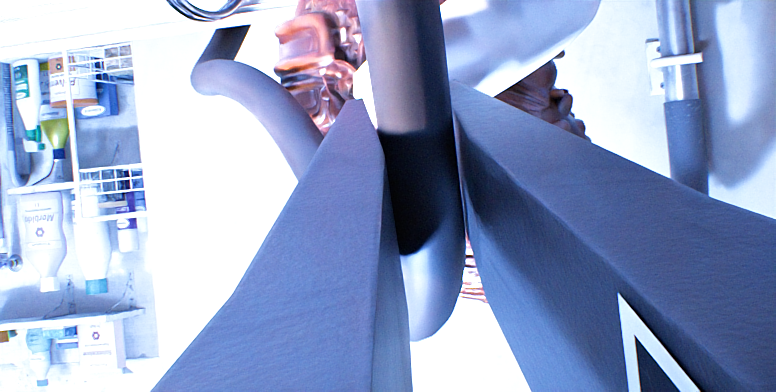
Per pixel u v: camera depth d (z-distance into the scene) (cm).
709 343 8.4
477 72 17.9
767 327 8.5
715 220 10.0
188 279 186.8
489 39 18.0
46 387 434.2
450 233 13.4
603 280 9.9
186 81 186.5
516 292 12.3
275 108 22.7
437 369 177.4
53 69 406.8
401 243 13.6
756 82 166.4
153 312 420.7
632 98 170.5
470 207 13.2
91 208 403.5
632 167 11.1
